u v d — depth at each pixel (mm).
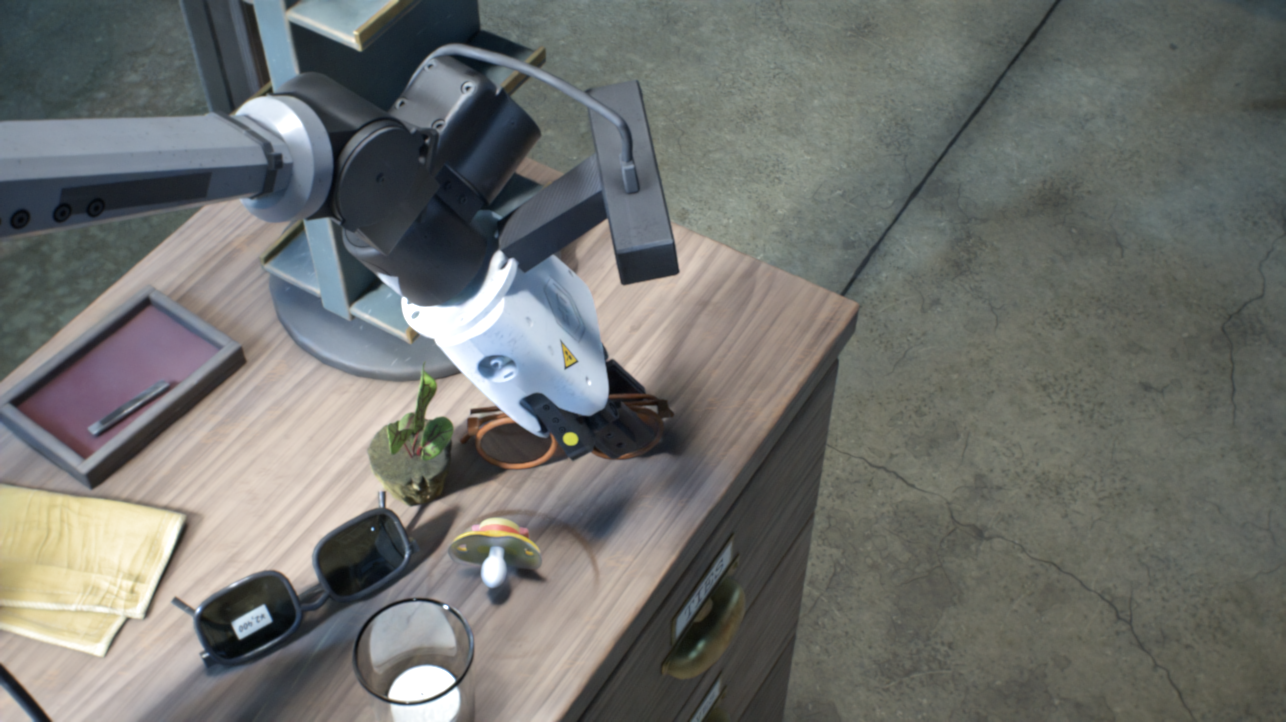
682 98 2522
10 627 877
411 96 762
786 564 1192
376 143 698
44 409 972
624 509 932
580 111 2501
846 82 2547
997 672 1844
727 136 2462
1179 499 2006
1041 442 2066
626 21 2653
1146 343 2179
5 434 970
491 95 763
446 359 993
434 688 831
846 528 1978
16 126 583
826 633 1879
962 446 2062
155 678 859
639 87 817
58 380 988
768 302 1041
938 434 2075
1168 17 2658
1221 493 2012
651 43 2614
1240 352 2168
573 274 900
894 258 2287
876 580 1927
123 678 859
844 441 2068
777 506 1086
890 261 2283
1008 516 1989
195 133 642
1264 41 2615
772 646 1279
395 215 741
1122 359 2160
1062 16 2660
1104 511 1994
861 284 2253
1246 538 1967
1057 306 2225
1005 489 2017
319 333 1006
